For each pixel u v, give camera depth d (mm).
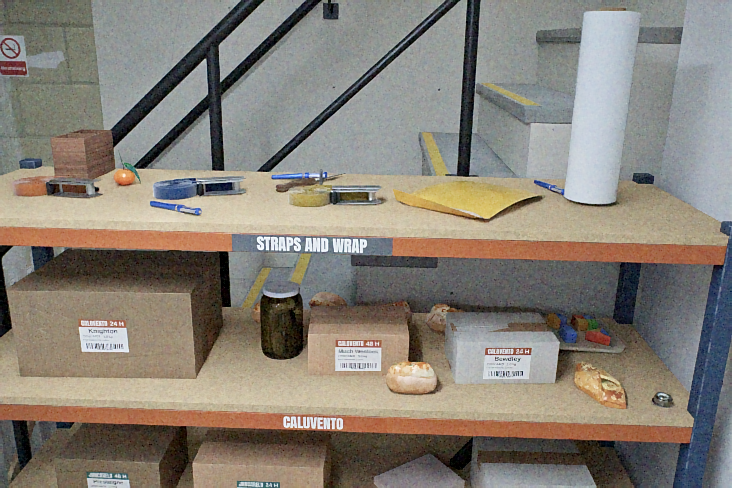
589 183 1360
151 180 1551
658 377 1455
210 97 1706
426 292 1822
